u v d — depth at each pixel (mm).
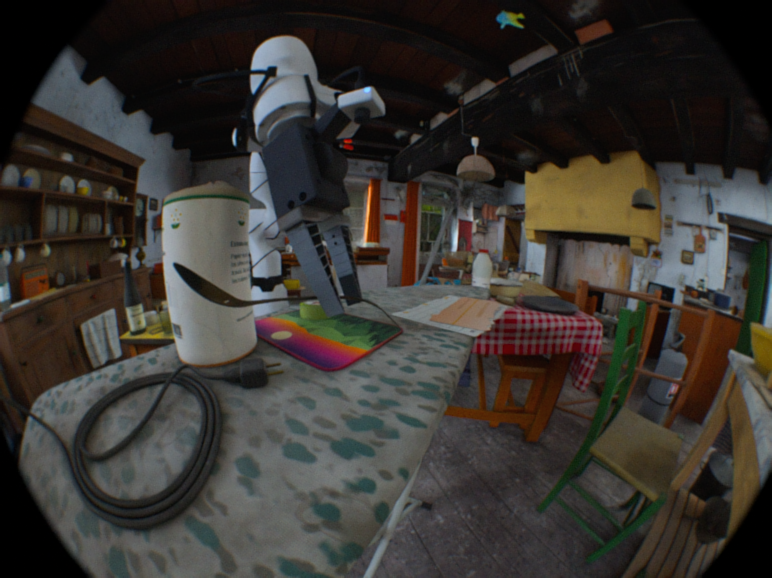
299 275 3454
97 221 790
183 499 66
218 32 559
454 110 2025
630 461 356
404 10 799
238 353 256
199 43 630
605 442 473
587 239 3557
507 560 414
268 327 374
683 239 1481
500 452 996
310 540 76
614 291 805
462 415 1138
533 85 1084
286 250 3648
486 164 1862
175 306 200
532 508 623
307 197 181
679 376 568
